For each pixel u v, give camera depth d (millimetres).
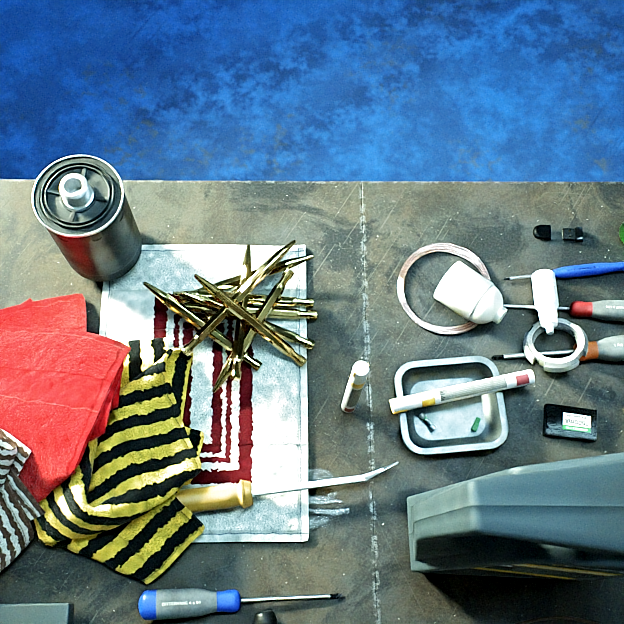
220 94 1881
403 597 765
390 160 1843
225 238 870
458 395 792
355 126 1867
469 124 1878
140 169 1816
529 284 865
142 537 747
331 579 767
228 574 766
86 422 727
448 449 788
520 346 843
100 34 1920
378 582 768
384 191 893
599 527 550
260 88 1889
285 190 889
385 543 779
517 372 803
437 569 702
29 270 852
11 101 1858
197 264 855
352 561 773
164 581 762
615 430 820
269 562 770
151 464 753
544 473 553
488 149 1859
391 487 795
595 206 895
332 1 1969
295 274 855
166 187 886
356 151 1847
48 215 732
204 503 758
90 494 740
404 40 1942
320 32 1941
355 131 1863
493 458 807
